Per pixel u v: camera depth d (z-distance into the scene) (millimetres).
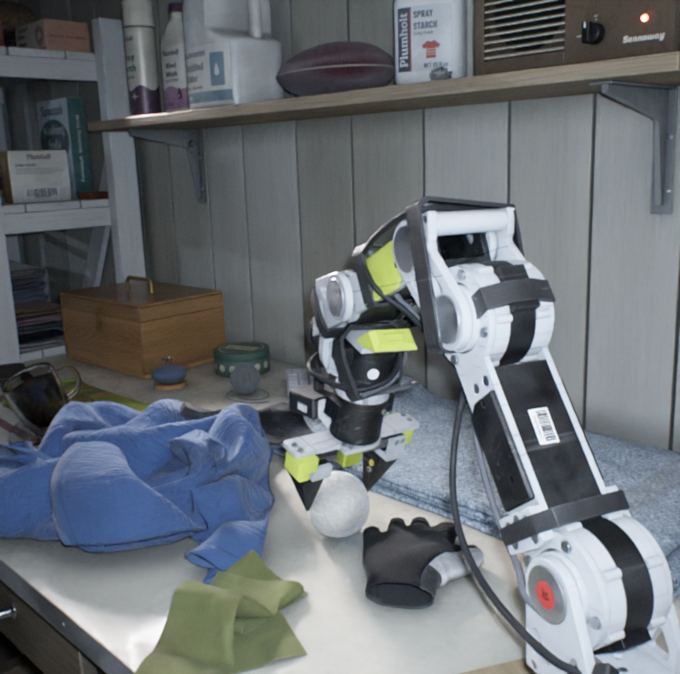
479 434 563
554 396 557
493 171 1212
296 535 886
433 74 1033
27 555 861
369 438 806
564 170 1127
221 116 1330
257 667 655
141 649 686
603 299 1118
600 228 1103
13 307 1741
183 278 1883
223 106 1322
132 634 709
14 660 1749
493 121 1196
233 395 1428
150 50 1626
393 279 653
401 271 626
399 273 642
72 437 977
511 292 543
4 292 1723
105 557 851
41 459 954
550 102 1124
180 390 1472
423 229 579
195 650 671
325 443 800
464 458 1041
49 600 771
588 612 481
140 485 833
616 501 514
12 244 2478
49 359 1747
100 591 783
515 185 1188
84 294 1683
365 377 775
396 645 680
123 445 951
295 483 833
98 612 746
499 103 1184
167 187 1865
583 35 884
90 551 832
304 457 780
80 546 833
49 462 898
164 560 840
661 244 1045
